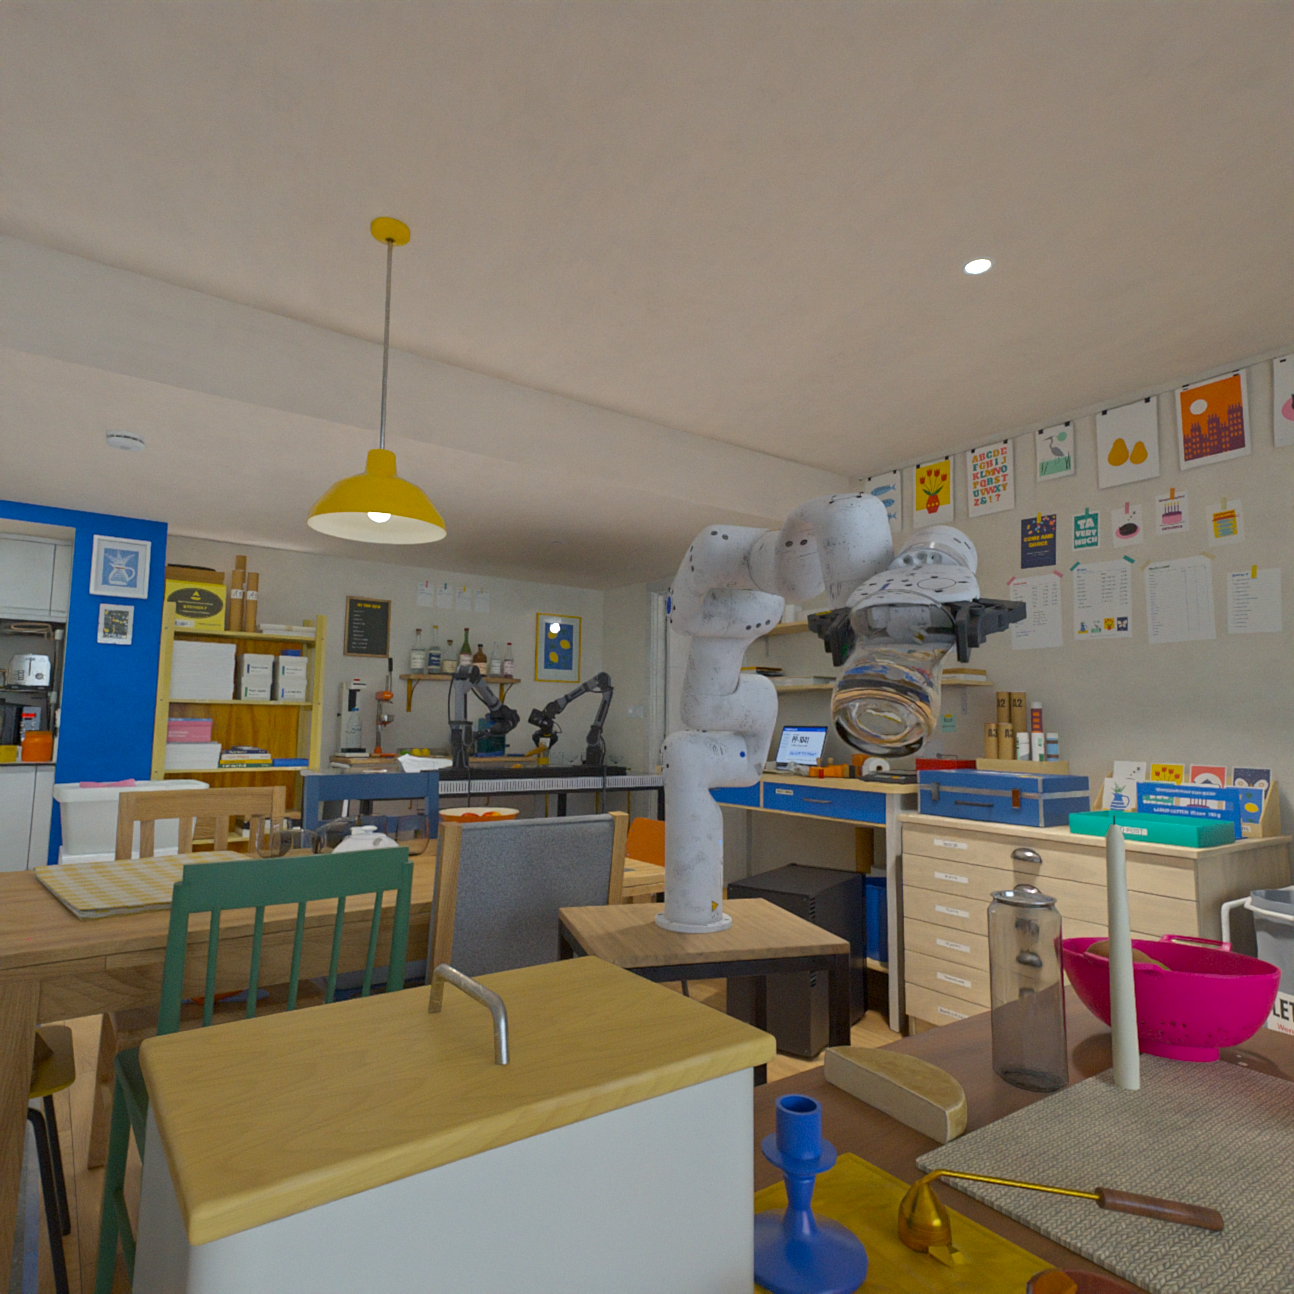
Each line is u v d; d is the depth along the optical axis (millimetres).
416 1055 424
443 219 2122
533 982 544
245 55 1623
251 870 1381
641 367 2969
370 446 2950
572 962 590
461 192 2014
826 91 1683
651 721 5475
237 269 2380
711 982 3585
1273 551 2751
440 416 2938
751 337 2730
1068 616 3277
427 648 5245
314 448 2984
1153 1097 760
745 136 1810
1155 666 3012
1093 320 2599
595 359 2911
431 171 1941
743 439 3697
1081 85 1666
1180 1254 536
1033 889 2592
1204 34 1550
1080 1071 823
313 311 2611
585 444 3294
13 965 1287
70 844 3536
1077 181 1950
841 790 3333
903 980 3081
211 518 4060
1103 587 3177
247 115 1780
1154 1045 855
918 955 2919
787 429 3565
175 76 1681
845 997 1234
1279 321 2604
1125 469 3130
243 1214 300
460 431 2979
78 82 1706
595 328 2684
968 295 2455
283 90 1708
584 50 1590
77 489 3591
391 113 1762
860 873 3229
